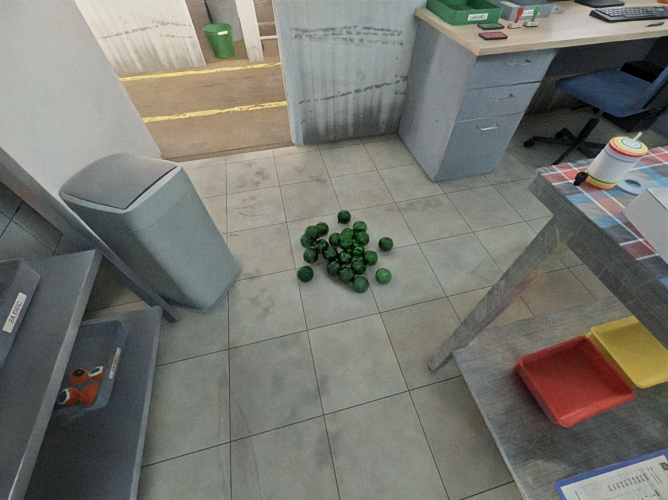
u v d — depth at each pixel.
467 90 1.355
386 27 1.620
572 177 0.404
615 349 0.866
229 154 1.998
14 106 0.905
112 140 1.383
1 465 0.511
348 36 1.609
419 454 0.939
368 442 0.960
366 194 1.730
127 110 1.559
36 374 0.606
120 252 1.044
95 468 0.794
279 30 1.517
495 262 1.414
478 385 0.810
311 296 1.302
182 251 1.015
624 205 0.369
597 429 0.743
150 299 1.063
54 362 0.621
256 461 0.929
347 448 0.950
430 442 0.959
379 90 1.892
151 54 2.801
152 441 0.964
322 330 1.202
